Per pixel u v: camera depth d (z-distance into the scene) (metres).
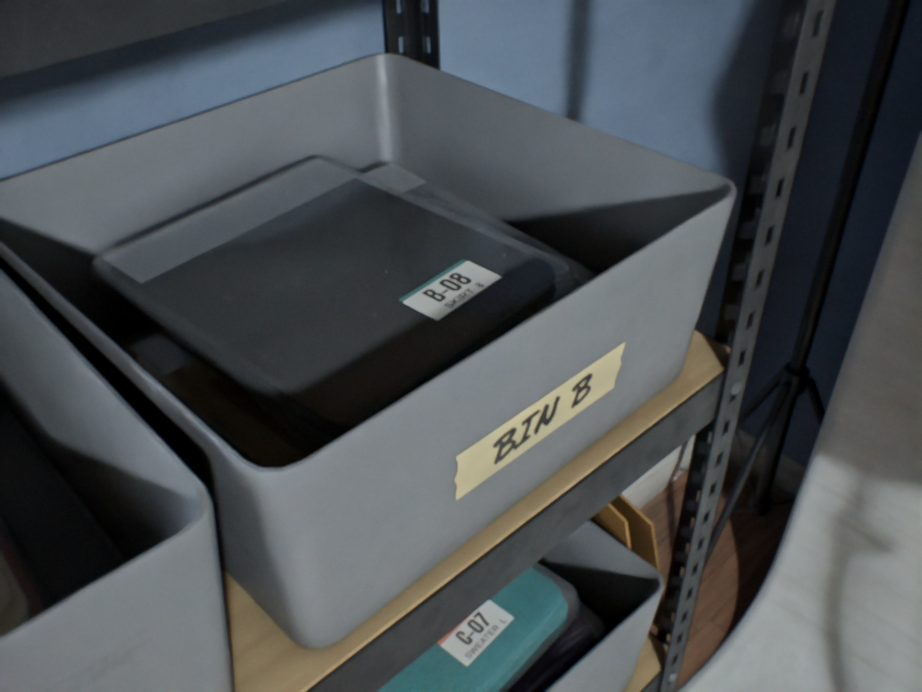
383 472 0.474
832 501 1.452
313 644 0.526
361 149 0.867
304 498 0.436
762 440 1.530
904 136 1.391
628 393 0.659
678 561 0.932
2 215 0.659
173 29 0.285
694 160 1.400
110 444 0.502
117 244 0.729
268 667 0.524
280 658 0.529
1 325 0.604
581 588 0.990
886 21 1.152
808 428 1.773
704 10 1.238
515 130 0.762
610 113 1.195
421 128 0.849
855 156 1.258
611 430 0.674
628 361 0.630
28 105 0.684
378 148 0.881
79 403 0.521
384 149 0.884
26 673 0.367
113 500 0.547
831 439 1.410
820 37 0.576
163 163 0.731
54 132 0.706
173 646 0.425
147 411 0.509
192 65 0.759
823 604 1.535
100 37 0.270
